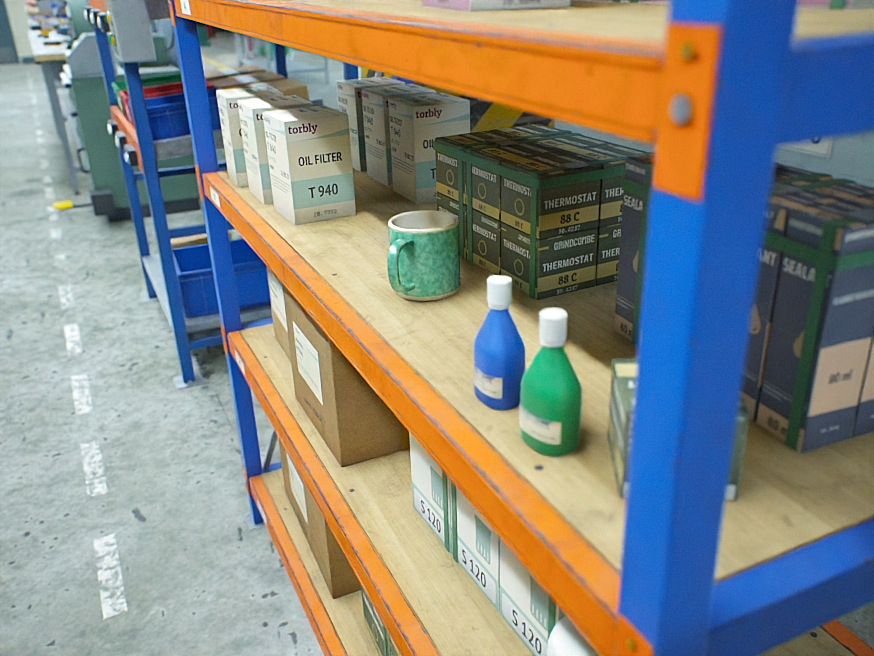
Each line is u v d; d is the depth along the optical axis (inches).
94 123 172.02
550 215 38.16
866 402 27.25
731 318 15.77
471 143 43.94
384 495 49.64
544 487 25.64
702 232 14.66
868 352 26.30
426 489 45.72
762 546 22.86
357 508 48.53
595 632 21.71
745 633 20.85
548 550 23.16
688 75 14.08
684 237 15.08
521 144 43.31
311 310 42.73
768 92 14.05
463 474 27.96
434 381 32.33
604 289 40.77
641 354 17.02
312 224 52.48
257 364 66.58
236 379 74.65
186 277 107.94
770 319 27.19
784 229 25.88
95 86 169.59
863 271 24.73
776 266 26.43
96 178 176.09
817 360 25.58
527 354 34.31
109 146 174.90
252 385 65.62
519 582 37.51
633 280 34.07
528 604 37.17
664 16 22.54
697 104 14.03
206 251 118.86
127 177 129.41
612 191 39.40
